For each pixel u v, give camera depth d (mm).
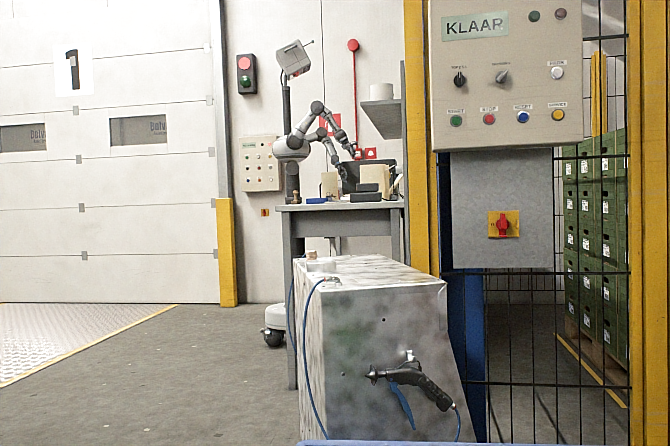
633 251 1283
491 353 2961
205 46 4498
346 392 868
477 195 1329
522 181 1306
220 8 4460
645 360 1284
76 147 4796
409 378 859
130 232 4738
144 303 4756
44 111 4839
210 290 4619
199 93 4537
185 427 2146
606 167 2439
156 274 4711
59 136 4823
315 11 4382
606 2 3953
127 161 4704
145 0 4671
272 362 2945
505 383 1368
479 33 1211
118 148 4715
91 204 4798
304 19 4404
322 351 861
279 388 2542
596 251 2627
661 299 1264
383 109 2497
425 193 1359
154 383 2676
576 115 1181
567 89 1182
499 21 1201
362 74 4336
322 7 4369
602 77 3850
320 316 865
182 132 4587
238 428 2118
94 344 3456
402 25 4252
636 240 1280
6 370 2969
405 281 901
